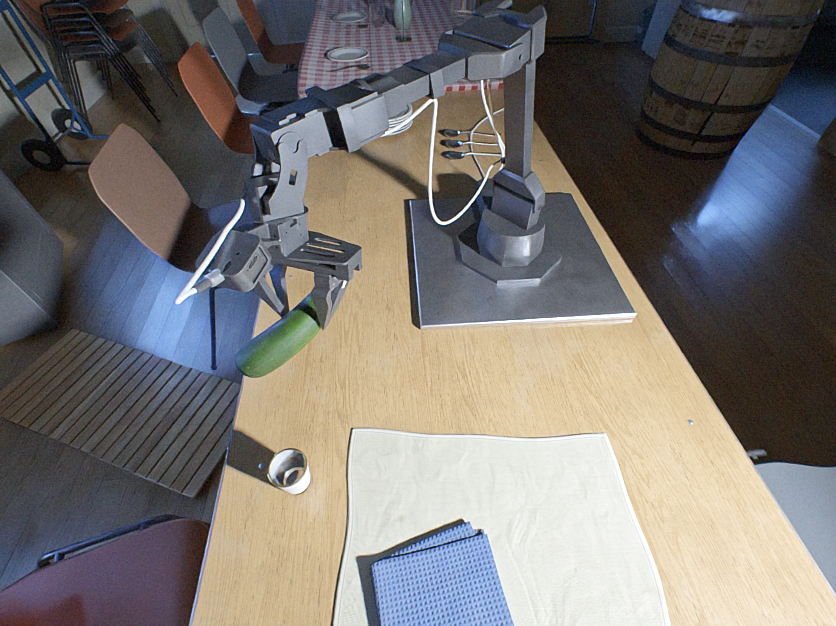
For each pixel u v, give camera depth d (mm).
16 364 1576
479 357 704
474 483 565
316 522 536
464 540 510
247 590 488
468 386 667
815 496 821
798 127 2788
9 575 1119
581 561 502
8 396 1451
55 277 1808
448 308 762
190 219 1412
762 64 2079
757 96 2204
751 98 2206
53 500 1247
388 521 534
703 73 2186
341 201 1014
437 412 637
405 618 460
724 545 514
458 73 471
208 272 347
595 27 3770
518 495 554
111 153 1133
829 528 783
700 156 2489
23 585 734
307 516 541
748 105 2234
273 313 775
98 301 1790
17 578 1115
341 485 566
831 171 2419
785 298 1760
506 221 800
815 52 3745
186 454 1306
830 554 754
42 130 2354
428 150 1177
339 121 390
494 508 543
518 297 778
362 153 1169
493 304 767
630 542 515
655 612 469
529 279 799
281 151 365
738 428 1376
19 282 1525
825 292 1780
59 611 709
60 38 2519
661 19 3477
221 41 2023
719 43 2083
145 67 3670
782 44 2026
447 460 586
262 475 576
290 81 2273
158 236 1223
